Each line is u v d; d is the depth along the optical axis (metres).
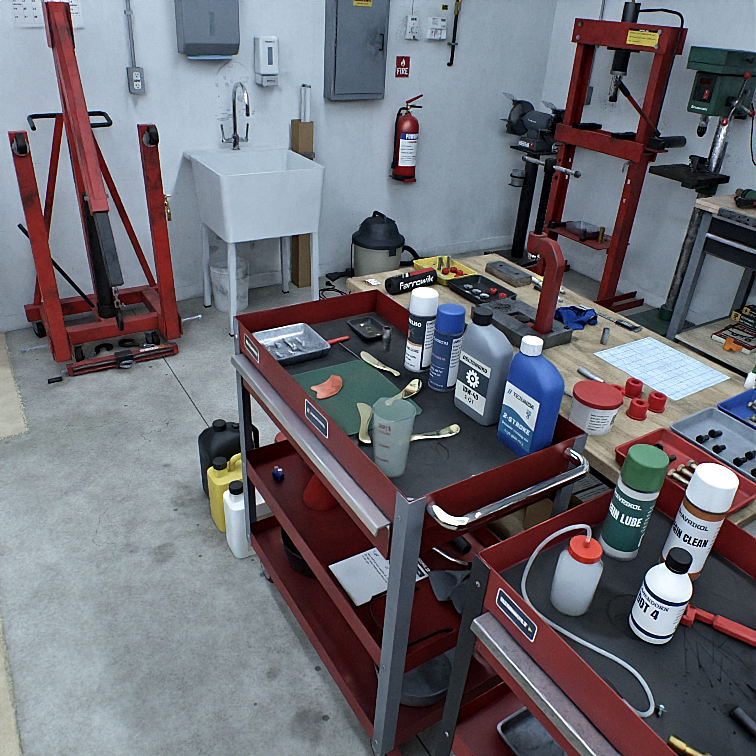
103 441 2.605
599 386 1.569
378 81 3.741
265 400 1.470
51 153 2.935
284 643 1.845
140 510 2.277
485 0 3.972
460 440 1.334
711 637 0.937
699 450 1.455
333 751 1.582
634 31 3.379
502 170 4.691
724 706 0.840
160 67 3.183
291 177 3.183
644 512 1.010
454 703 1.137
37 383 2.947
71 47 2.670
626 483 1.002
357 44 3.569
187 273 3.769
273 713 1.658
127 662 1.756
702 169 3.335
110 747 1.550
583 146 3.841
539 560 1.056
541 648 0.886
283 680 1.743
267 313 1.672
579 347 1.946
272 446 1.890
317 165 3.329
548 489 1.149
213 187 3.137
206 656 1.791
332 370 1.543
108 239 2.760
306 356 1.570
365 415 1.376
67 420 2.714
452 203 4.585
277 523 2.049
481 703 1.249
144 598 1.948
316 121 3.759
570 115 3.898
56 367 3.079
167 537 2.174
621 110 4.045
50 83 2.961
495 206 4.817
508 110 4.467
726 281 3.718
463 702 1.555
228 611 1.929
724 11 3.360
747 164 3.457
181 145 3.415
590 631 0.937
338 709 1.680
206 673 1.745
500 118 4.462
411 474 1.229
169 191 3.494
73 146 2.876
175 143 3.394
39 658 1.745
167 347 3.202
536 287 2.312
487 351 1.308
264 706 1.674
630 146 3.569
